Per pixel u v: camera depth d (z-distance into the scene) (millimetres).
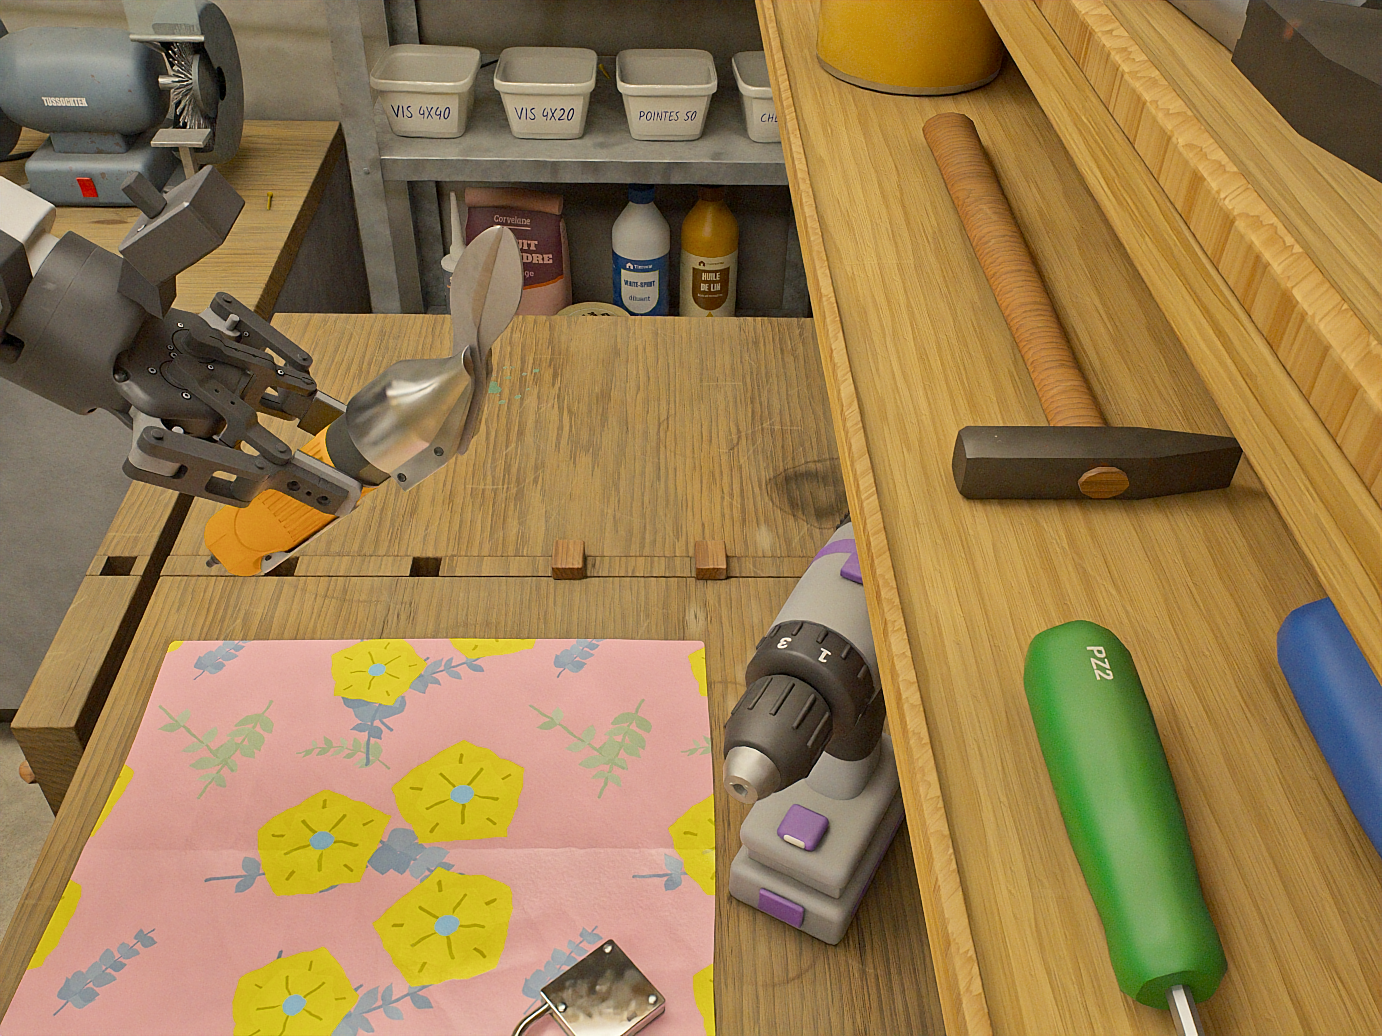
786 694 567
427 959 719
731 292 1868
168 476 572
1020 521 433
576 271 1971
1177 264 173
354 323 1236
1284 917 317
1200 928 288
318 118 1801
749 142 1531
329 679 879
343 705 861
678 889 759
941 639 389
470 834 784
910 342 518
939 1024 699
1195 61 218
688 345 1219
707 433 1112
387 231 1534
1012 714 367
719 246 1802
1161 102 183
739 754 554
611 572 972
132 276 564
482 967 717
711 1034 690
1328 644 352
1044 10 232
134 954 717
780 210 1915
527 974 714
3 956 716
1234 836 336
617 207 1905
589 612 938
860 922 746
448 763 826
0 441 1529
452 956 721
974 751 356
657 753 836
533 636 918
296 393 648
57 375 566
